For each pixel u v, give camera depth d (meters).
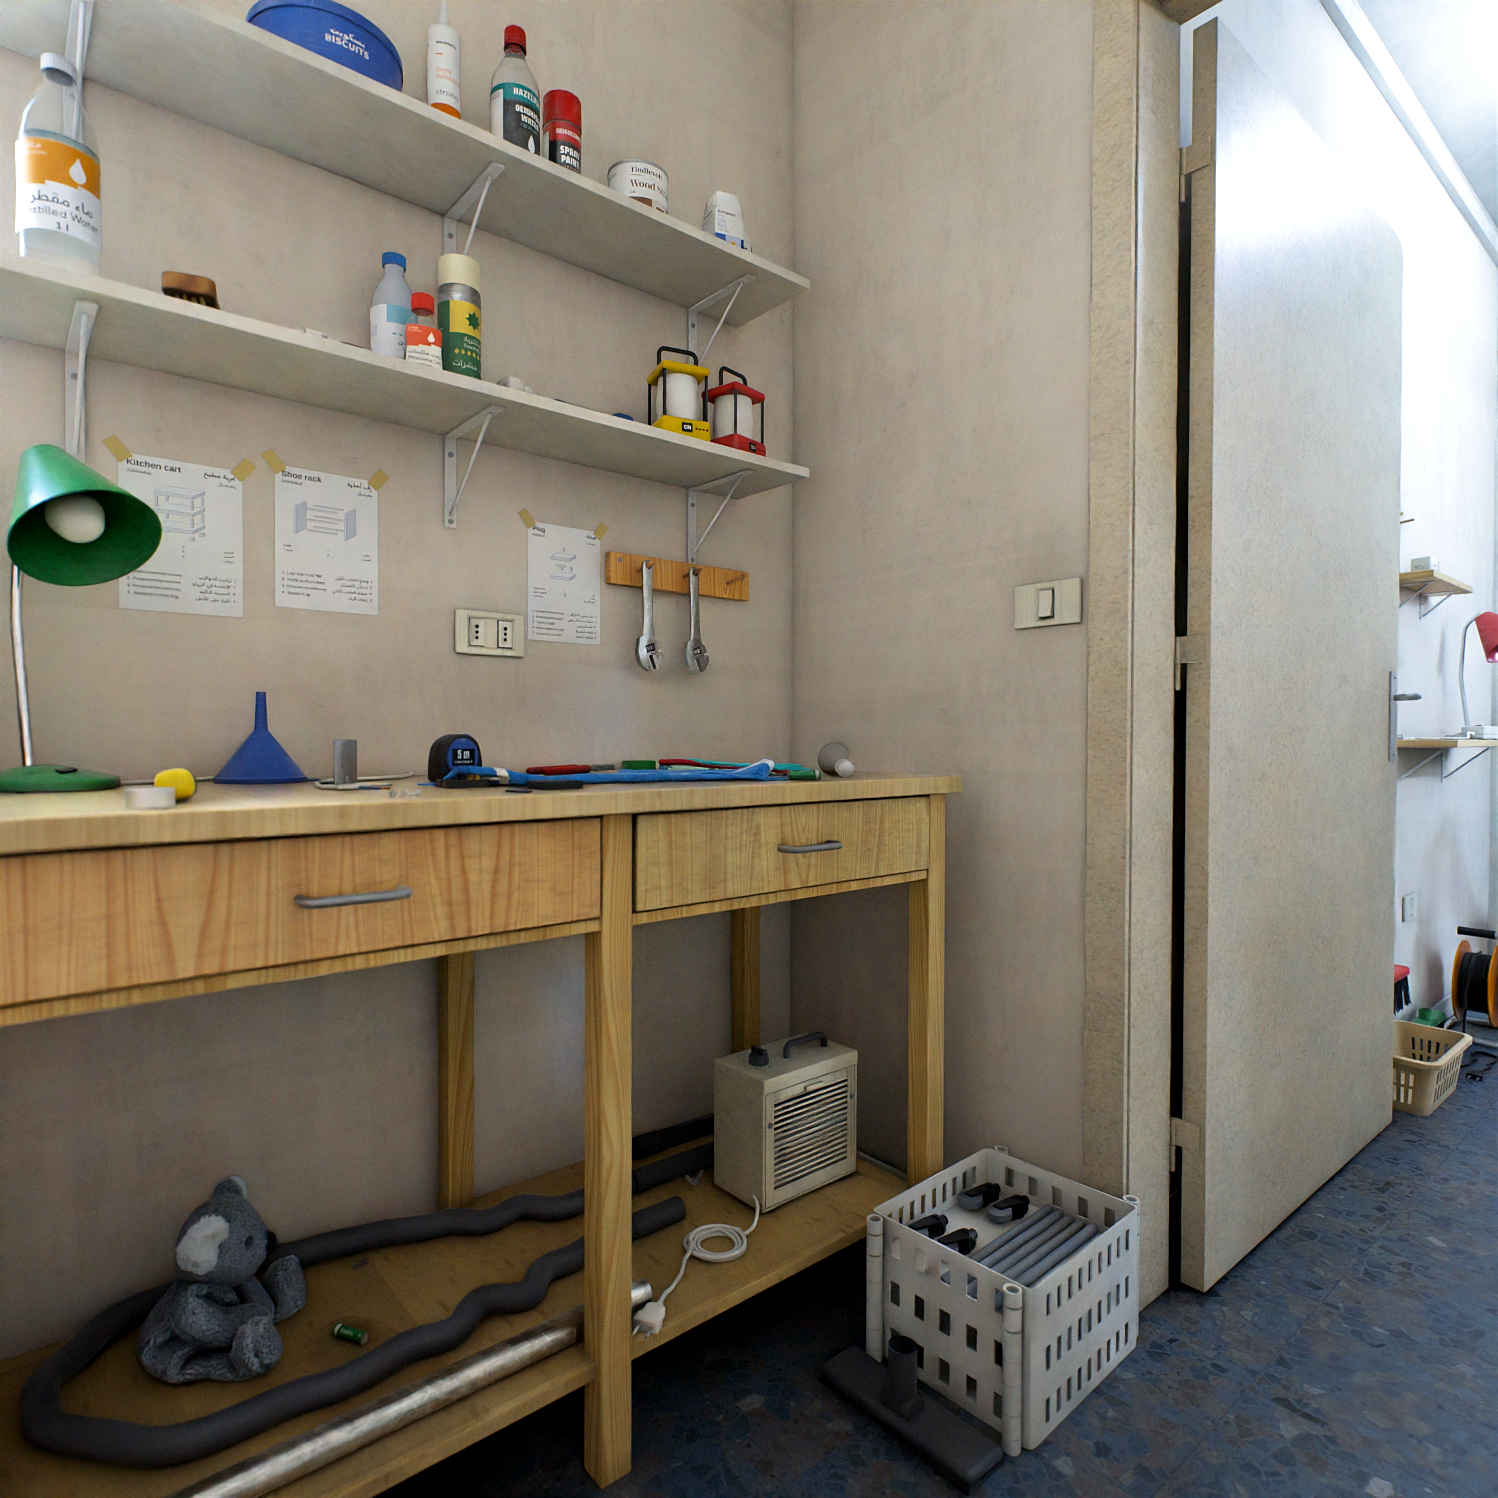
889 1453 1.167
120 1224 1.222
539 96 1.600
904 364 1.761
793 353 2.001
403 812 0.916
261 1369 1.084
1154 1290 1.486
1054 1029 1.524
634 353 1.735
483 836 0.994
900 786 1.415
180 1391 1.067
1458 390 2.999
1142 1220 1.456
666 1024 1.803
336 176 1.383
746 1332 1.402
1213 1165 1.508
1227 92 1.490
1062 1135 1.514
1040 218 1.534
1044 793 1.535
